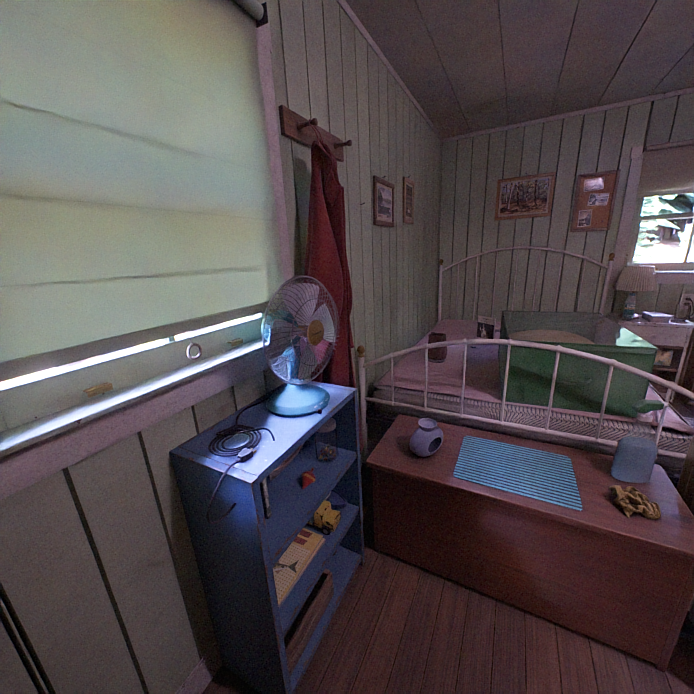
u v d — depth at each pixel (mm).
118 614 704
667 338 2310
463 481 1048
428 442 1144
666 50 1708
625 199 2440
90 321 572
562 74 1899
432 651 989
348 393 1028
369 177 1617
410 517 1189
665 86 2115
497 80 1930
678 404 2371
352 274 1546
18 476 517
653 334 2317
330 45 1209
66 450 572
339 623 1077
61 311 534
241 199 858
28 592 554
